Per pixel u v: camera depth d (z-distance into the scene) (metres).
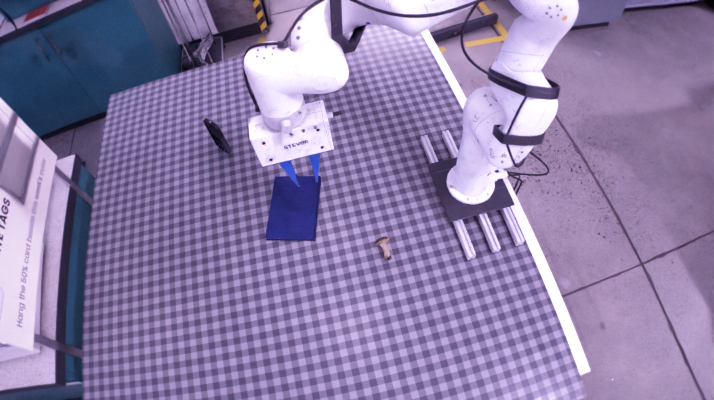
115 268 1.039
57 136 2.546
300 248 1.024
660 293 1.639
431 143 1.152
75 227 1.118
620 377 1.483
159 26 2.341
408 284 0.952
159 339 0.929
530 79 0.653
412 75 1.298
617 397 1.442
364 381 0.848
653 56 2.434
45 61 2.006
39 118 2.319
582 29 2.607
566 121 2.194
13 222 0.828
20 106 2.187
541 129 0.690
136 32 2.072
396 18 0.539
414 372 0.848
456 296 0.925
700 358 1.453
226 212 1.098
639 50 2.471
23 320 0.776
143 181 1.182
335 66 0.561
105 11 1.900
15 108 2.184
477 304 0.910
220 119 1.277
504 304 0.903
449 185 1.036
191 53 2.511
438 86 1.264
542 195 1.971
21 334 0.755
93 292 1.006
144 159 1.226
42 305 0.933
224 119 1.276
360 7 0.594
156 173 1.192
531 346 0.847
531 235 0.986
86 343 0.932
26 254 0.851
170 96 1.363
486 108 0.769
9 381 0.826
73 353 0.932
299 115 0.659
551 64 2.438
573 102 2.263
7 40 1.777
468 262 0.965
